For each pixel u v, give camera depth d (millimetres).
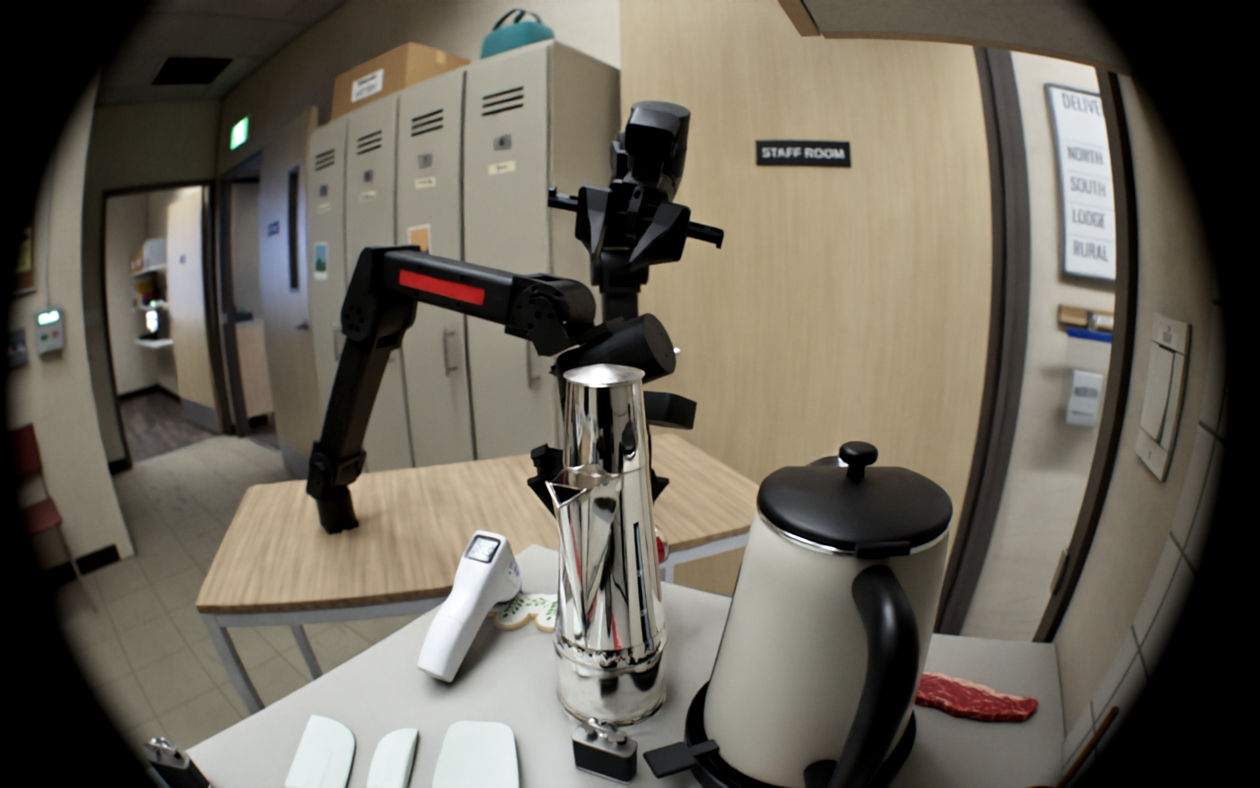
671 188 557
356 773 300
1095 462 374
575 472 346
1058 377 1179
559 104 1300
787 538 272
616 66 1635
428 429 1720
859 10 302
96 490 1723
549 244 1362
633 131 484
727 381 1527
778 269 1400
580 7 1638
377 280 614
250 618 559
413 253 624
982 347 1208
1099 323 1067
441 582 661
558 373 562
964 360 1237
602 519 335
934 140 1140
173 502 2552
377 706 380
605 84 1463
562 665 380
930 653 420
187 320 3798
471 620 448
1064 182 1040
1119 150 286
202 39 2051
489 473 1022
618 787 316
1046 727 277
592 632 358
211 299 3565
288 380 2794
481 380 1555
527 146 1319
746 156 1362
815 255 1351
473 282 568
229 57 2459
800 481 310
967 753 286
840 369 1388
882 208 1247
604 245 864
